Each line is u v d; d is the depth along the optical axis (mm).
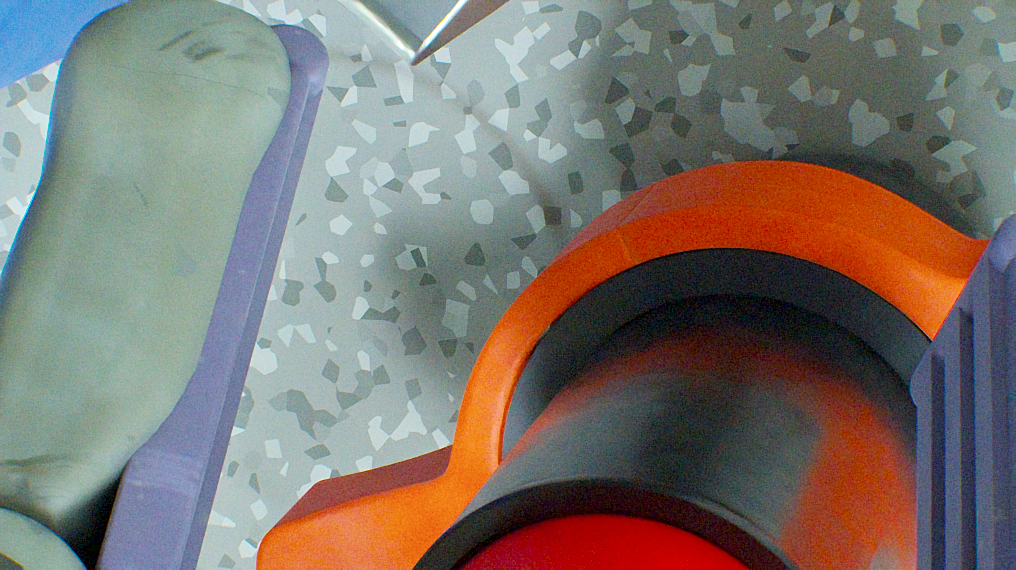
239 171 132
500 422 240
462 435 242
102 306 125
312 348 301
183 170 131
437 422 299
